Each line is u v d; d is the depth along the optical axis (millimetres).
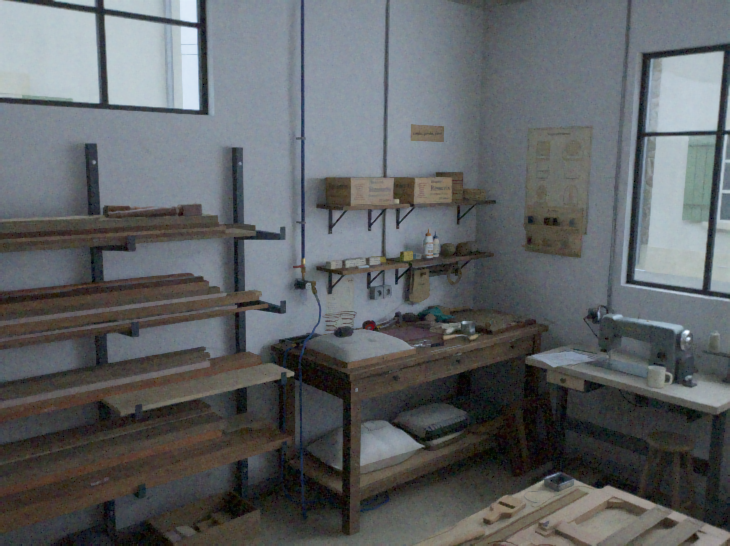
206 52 3388
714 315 3627
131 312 3023
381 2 3987
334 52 3815
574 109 4129
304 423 4014
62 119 2933
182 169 3317
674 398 3276
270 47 3547
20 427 2982
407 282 4421
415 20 4177
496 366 4769
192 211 2962
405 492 3899
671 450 3320
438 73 4362
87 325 2840
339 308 4075
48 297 2792
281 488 3877
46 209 2937
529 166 4406
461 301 4794
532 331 4185
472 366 3916
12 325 2712
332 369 3359
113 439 2937
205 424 3119
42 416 3036
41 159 2899
